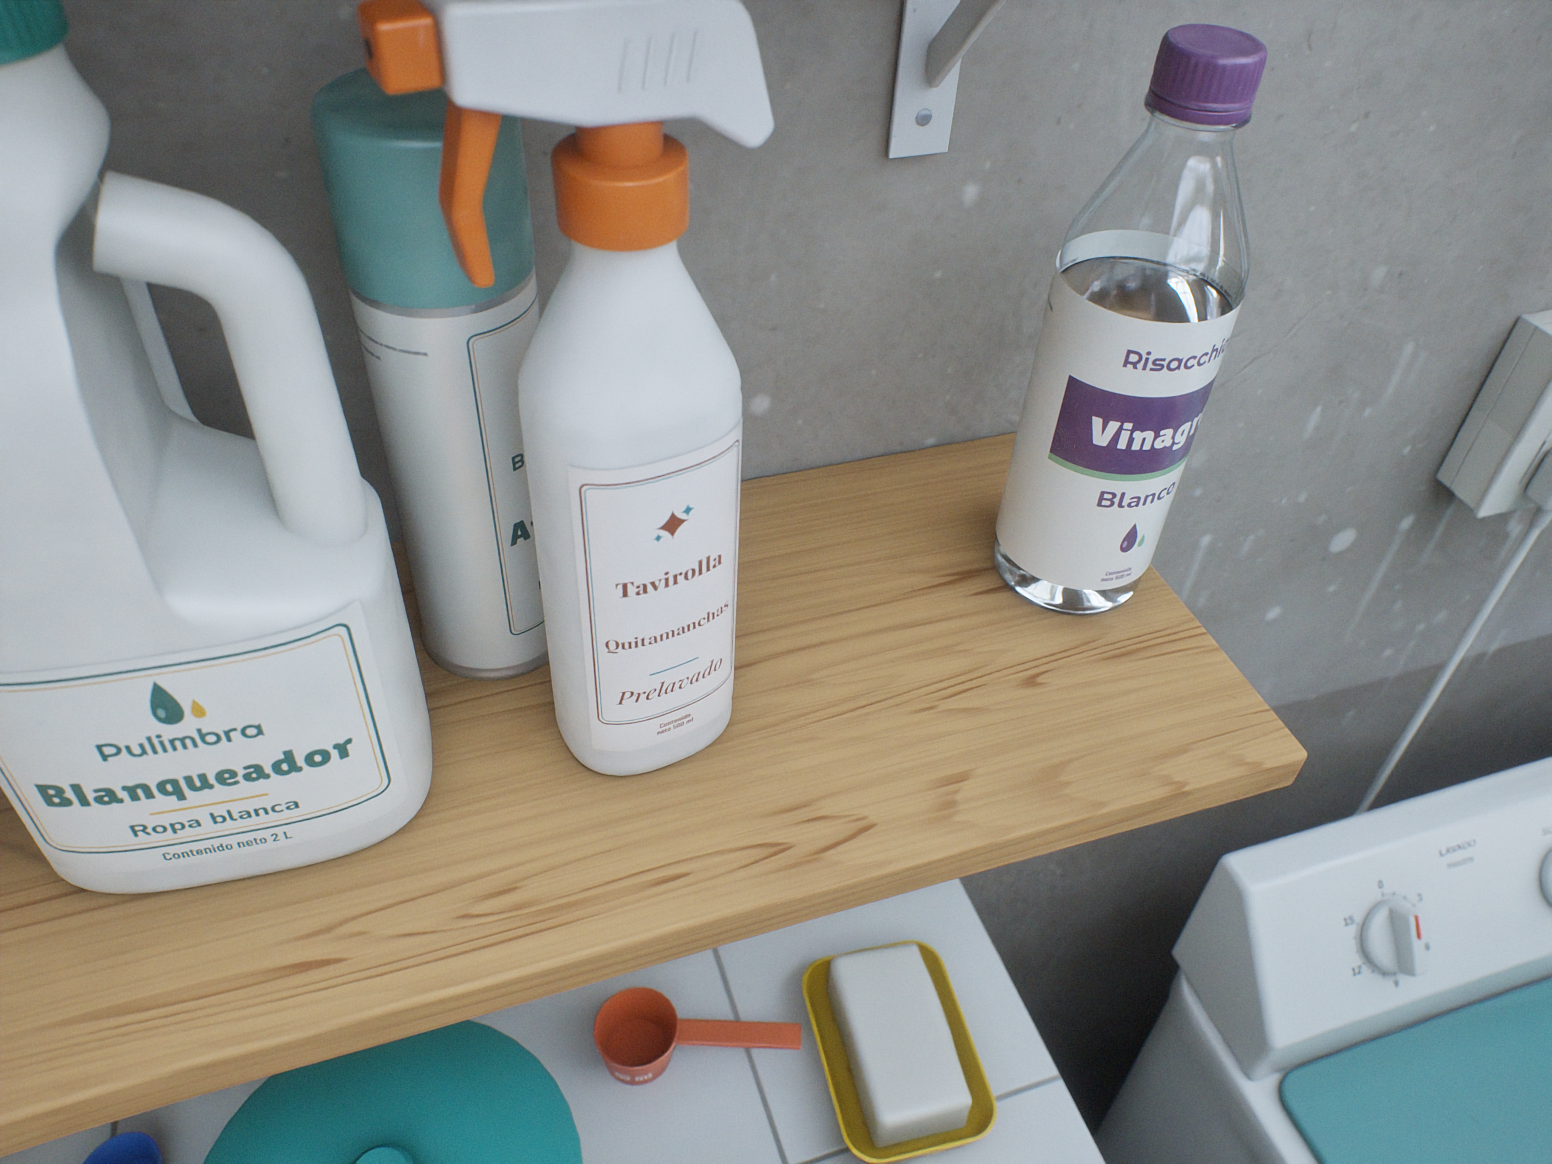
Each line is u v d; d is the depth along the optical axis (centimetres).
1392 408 70.2
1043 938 102.8
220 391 45.7
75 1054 35.5
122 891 38.7
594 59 27.8
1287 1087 78.7
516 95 27.4
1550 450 70.8
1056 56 48.0
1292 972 77.0
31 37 24.8
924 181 49.8
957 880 85.5
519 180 35.6
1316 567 78.6
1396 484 75.4
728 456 35.9
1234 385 64.4
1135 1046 128.4
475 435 39.1
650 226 30.5
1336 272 61.3
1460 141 58.2
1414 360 67.9
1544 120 59.1
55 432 27.5
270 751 35.9
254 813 37.5
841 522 54.8
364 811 39.3
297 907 39.3
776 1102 73.5
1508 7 53.9
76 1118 35.2
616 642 38.5
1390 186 58.6
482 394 38.3
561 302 32.7
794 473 57.3
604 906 39.8
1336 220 58.9
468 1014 38.5
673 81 29.0
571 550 36.2
